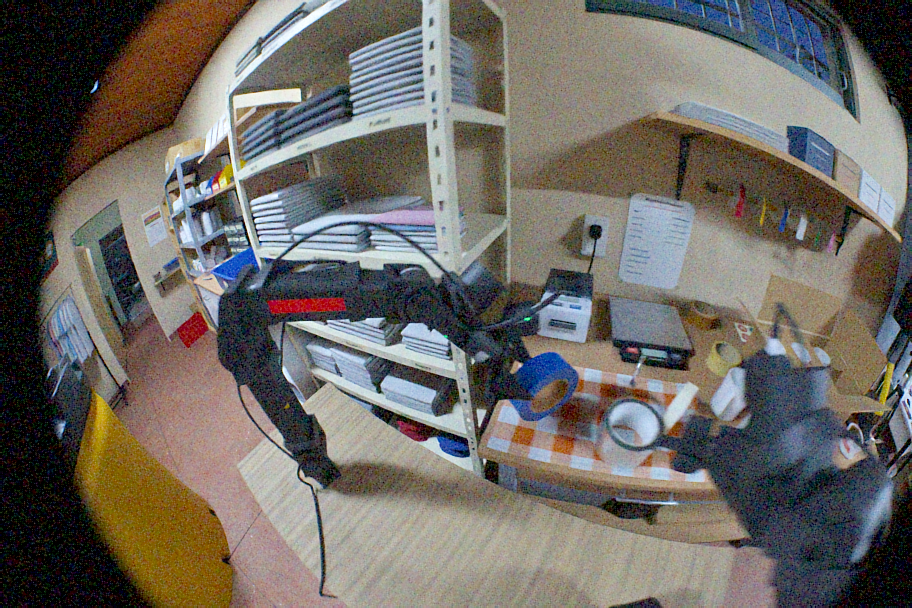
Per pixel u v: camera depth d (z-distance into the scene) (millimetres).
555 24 491
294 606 485
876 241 280
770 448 89
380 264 613
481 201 883
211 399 1390
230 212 1453
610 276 874
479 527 399
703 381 553
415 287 326
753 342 540
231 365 241
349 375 1053
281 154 528
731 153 517
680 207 670
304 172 1039
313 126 495
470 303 343
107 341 886
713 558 258
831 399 248
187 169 1108
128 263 3231
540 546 363
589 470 416
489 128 739
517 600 279
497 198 860
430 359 769
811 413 74
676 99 507
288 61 486
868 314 406
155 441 872
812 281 549
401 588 289
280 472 442
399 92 405
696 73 433
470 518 414
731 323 734
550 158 737
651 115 444
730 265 688
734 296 730
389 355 799
